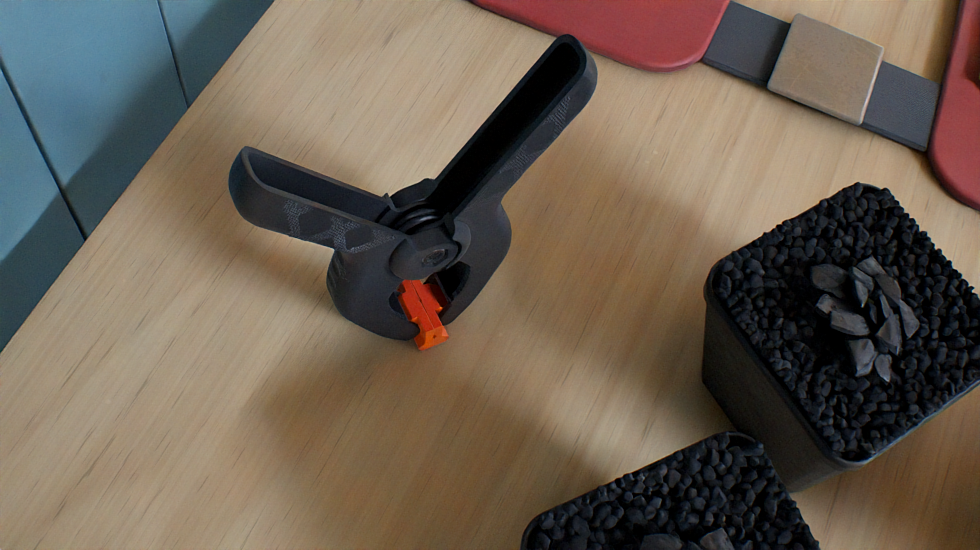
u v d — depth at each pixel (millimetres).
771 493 339
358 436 436
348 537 412
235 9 633
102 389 446
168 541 410
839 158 513
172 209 497
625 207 497
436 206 410
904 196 501
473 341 460
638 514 336
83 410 441
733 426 437
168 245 486
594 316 466
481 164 400
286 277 477
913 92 529
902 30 560
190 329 462
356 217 365
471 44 552
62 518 414
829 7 569
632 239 488
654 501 339
